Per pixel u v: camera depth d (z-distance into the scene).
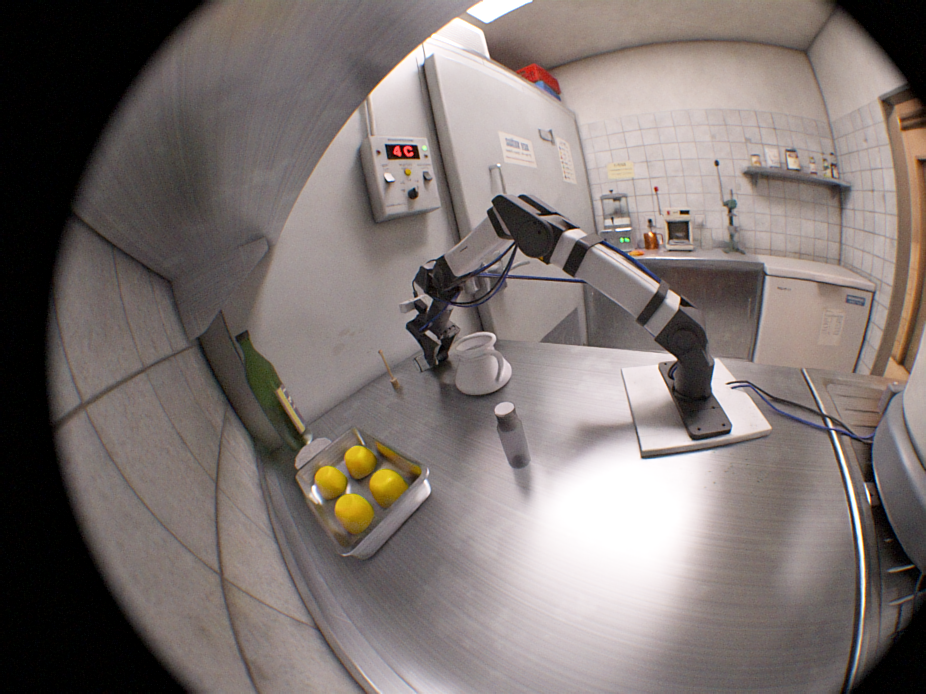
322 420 0.556
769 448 0.253
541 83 1.351
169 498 0.054
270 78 0.050
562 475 0.329
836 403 0.248
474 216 0.885
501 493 0.320
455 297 0.597
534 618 0.170
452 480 0.352
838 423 0.213
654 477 0.288
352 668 0.082
